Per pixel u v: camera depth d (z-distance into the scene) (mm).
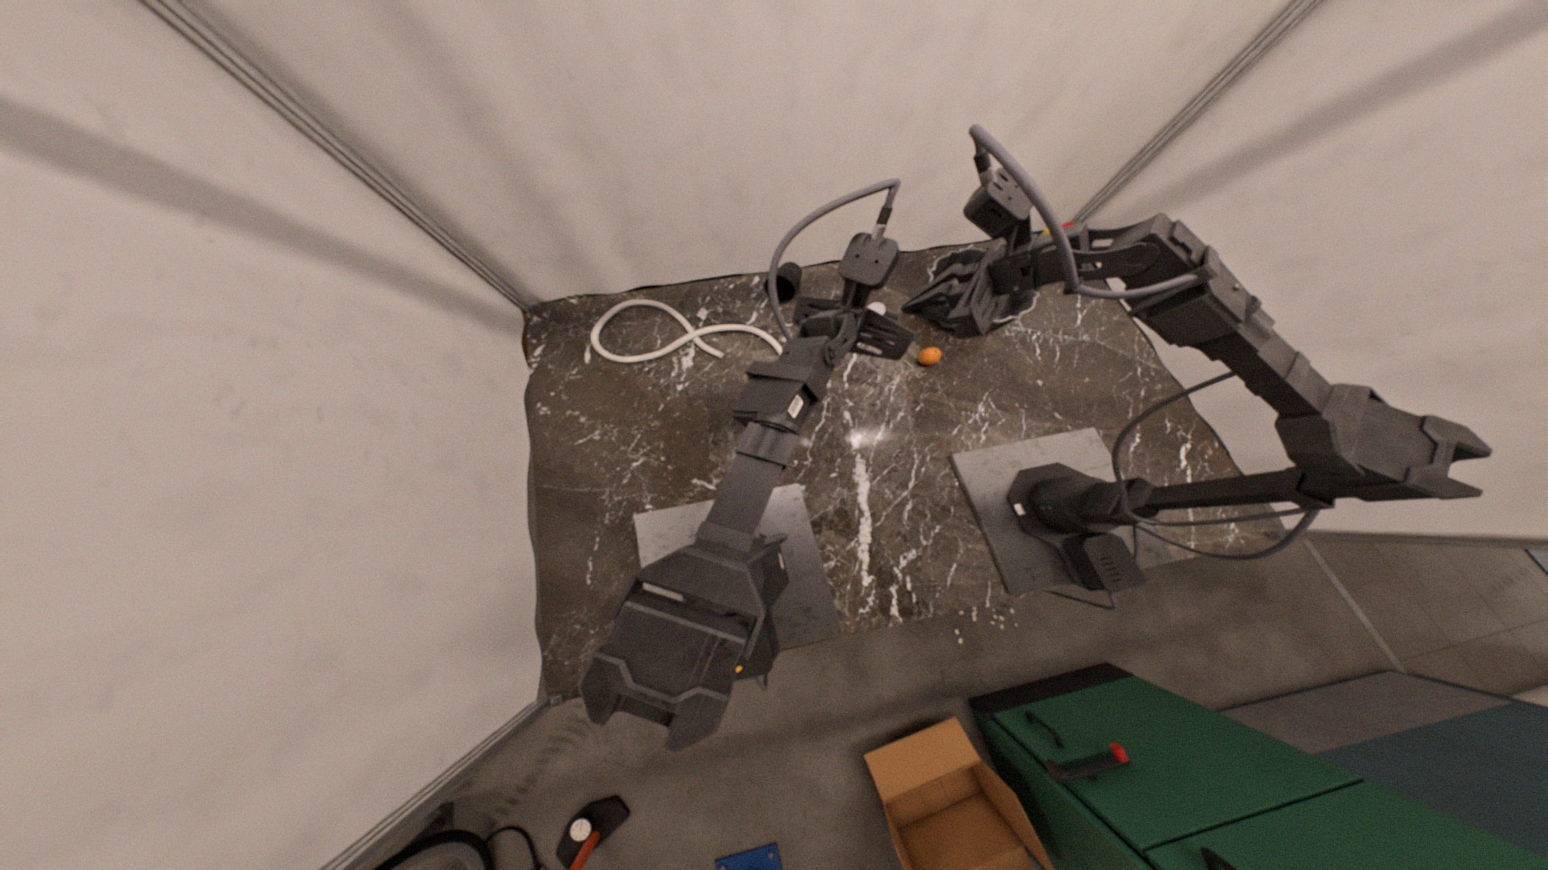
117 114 301
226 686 277
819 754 1245
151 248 304
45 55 274
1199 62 603
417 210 566
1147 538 677
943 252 927
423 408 514
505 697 522
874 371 805
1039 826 1046
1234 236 669
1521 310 447
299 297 403
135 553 259
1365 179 526
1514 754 967
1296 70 559
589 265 765
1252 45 578
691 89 500
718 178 637
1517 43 412
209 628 278
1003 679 1331
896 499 710
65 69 281
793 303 863
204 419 306
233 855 262
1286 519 704
